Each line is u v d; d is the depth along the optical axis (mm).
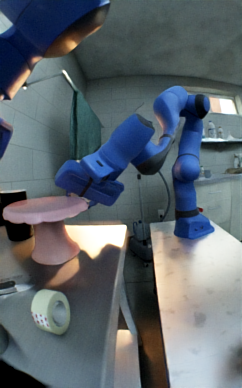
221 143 1806
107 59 1405
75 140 827
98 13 73
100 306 110
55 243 209
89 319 84
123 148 316
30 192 652
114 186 404
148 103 1814
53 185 941
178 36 1097
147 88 1827
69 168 298
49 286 124
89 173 279
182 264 405
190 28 964
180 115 663
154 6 709
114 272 190
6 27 212
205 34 1020
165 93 497
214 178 1232
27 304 70
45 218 166
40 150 795
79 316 85
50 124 922
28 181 646
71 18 62
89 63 1409
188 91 2030
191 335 123
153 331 432
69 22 64
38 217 160
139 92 1813
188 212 620
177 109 495
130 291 844
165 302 239
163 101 481
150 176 1763
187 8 709
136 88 1813
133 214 1717
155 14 805
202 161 1835
